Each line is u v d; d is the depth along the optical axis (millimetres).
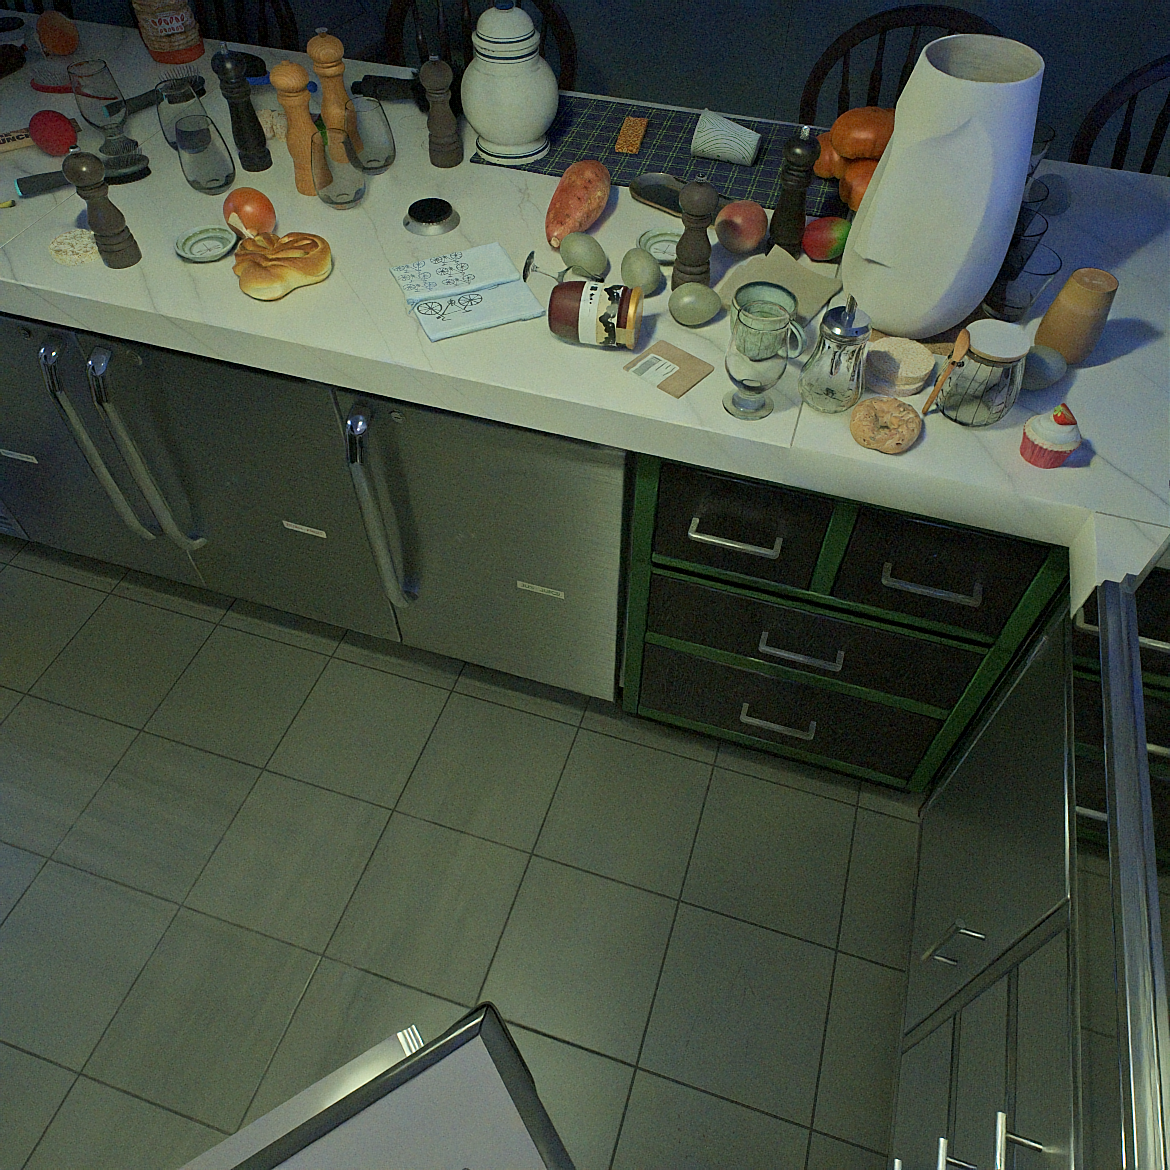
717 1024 1576
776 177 1595
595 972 1630
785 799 1844
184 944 1658
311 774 1875
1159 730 821
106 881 1732
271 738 1928
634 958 1646
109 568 2224
